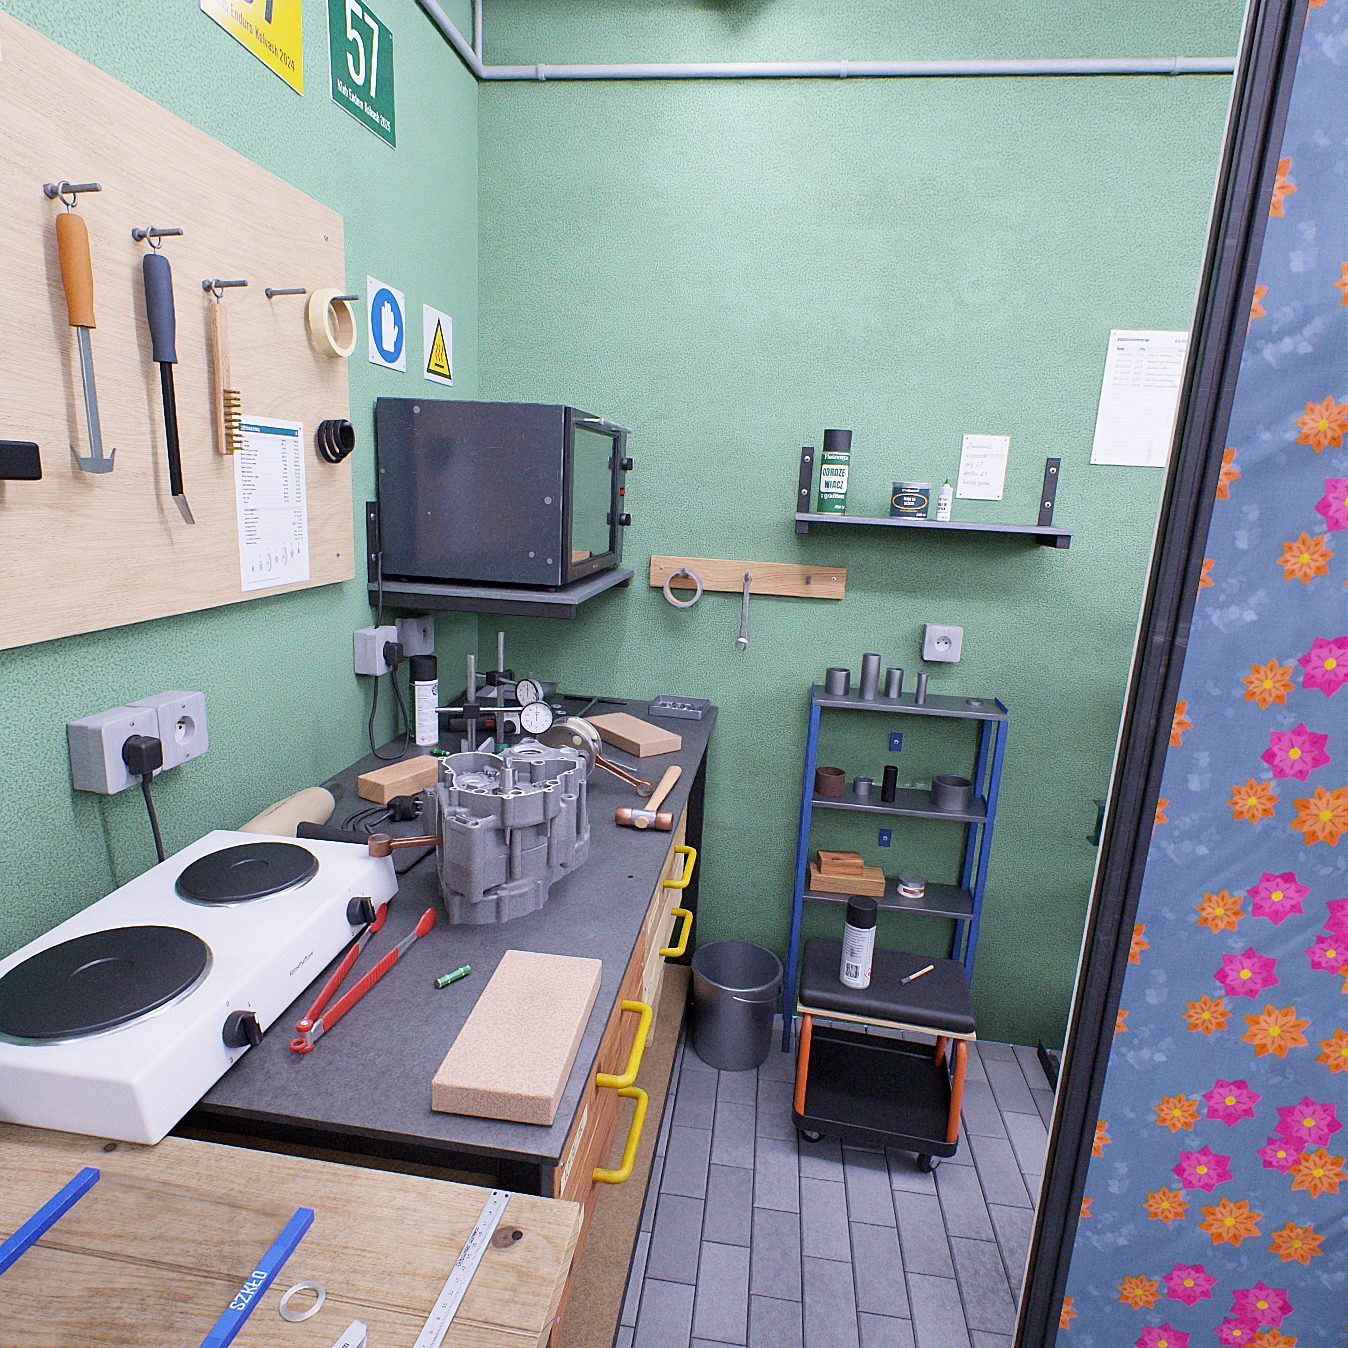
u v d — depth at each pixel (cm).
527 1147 74.2
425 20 174.1
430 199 182.9
